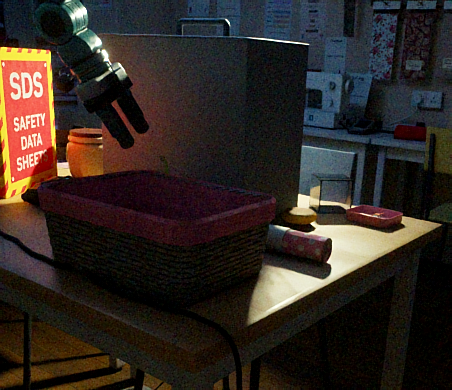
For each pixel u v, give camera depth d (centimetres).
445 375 209.0
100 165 141.7
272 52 109.7
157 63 118.3
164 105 119.6
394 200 344.8
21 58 123.9
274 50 110.0
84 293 76.6
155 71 119.1
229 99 108.7
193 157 117.7
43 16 92.5
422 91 317.9
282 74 113.7
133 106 105.6
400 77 320.5
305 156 151.9
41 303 86.5
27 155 129.6
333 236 109.8
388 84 331.5
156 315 71.4
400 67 325.2
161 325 68.8
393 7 315.3
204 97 112.4
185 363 64.0
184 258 71.2
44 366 198.4
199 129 115.0
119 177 96.0
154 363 73.2
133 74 123.4
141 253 74.1
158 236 70.2
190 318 71.1
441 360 219.8
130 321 69.3
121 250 76.5
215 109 111.4
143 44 119.6
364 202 357.1
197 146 116.3
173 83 116.7
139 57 121.1
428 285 297.4
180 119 117.7
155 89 120.2
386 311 261.7
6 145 120.3
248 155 110.8
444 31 301.8
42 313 86.9
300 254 94.5
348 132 288.0
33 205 118.5
